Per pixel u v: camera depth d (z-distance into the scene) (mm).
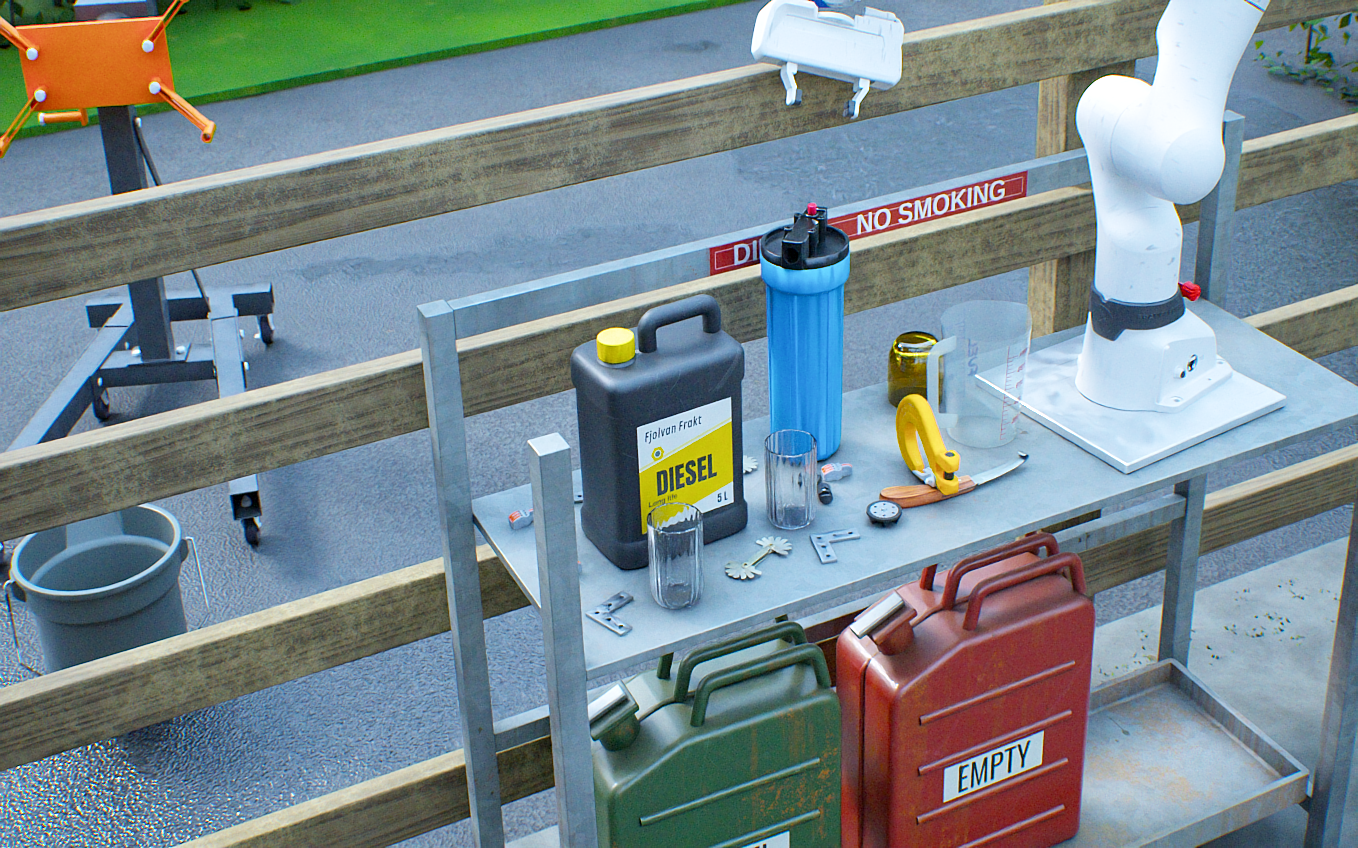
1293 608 3409
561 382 2407
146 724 2323
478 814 2504
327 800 2523
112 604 3159
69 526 3384
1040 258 2700
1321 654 3284
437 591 2445
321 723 3227
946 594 2514
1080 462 2363
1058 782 2651
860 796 2590
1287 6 2729
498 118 2253
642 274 2294
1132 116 2303
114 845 2972
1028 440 2417
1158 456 2354
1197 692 2977
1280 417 2443
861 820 2610
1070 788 2668
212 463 2226
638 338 2139
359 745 3170
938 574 2597
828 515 2276
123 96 3814
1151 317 2396
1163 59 2280
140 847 2966
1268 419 2440
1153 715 2969
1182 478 2338
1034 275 2836
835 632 2680
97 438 2161
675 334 2181
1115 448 2360
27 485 2131
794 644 2418
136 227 2072
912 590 2563
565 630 1981
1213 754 2880
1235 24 2256
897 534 2232
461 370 2332
